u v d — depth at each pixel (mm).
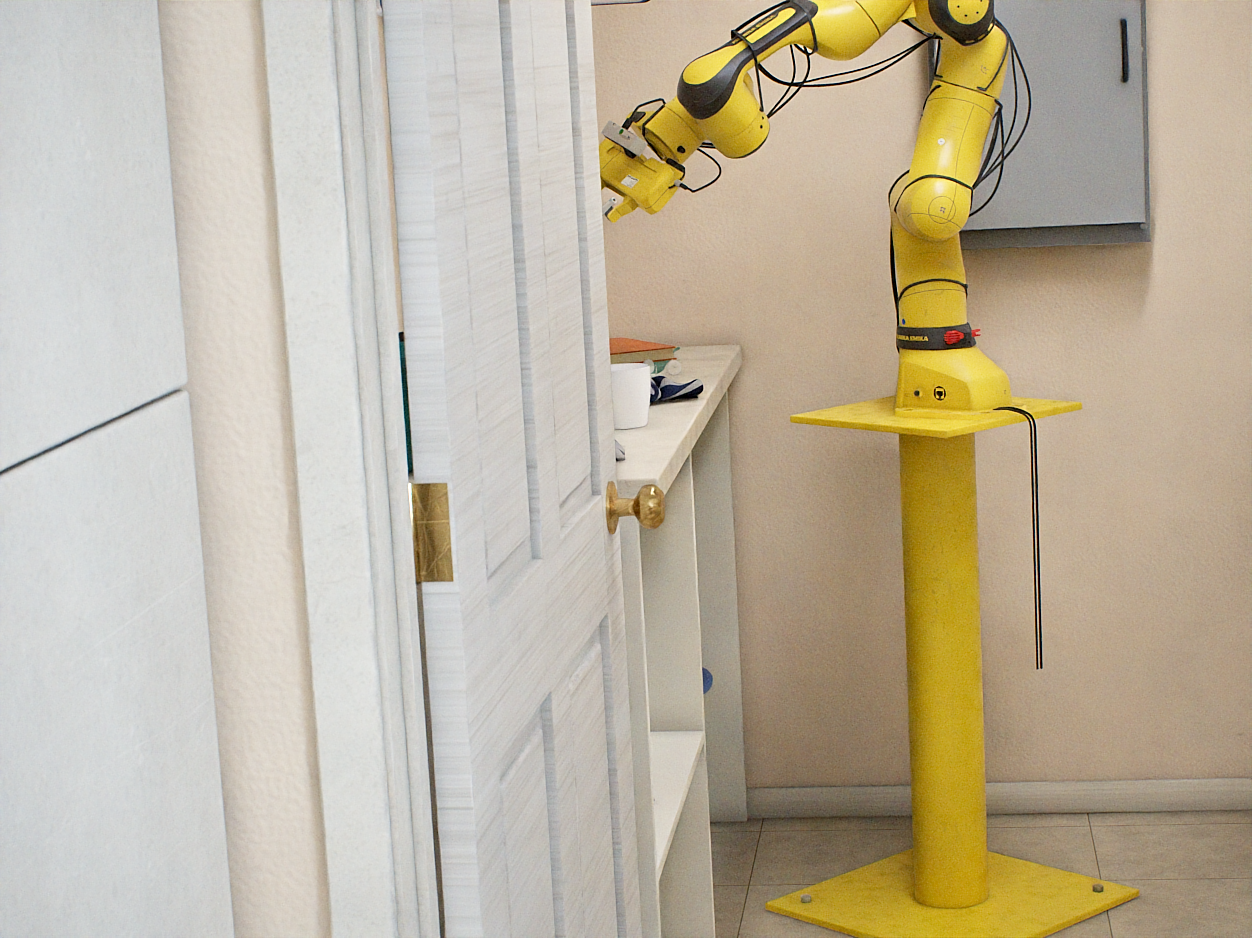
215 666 2094
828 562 4665
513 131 2493
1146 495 4573
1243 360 4510
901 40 4487
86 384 1779
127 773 1839
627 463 3322
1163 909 4139
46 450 1717
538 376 2564
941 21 3881
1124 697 4641
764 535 4671
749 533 4673
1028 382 4563
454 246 2203
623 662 3040
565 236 2762
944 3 3862
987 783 4694
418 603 3266
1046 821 4639
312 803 2104
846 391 4606
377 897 2099
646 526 2955
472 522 2245
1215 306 4500
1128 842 4492
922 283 4006
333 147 1995
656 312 4624
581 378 2837
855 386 4603
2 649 1604
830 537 4656
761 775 4750
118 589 1833
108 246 1835
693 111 3847
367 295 2050
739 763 4720
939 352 4006
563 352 2732
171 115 2019
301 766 2100
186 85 2013
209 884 2031
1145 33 4352
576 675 2772
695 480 4638
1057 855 4443
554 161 2709
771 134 4543
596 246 2930
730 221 4579
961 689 4106
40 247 1696
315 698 2076
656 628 3962
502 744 2346
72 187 1762
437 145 2150
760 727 4734
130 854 1839
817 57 4510
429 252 2141
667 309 4620
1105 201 4372
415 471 2176
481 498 2317
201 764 2021
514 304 2478
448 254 2180
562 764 2635
